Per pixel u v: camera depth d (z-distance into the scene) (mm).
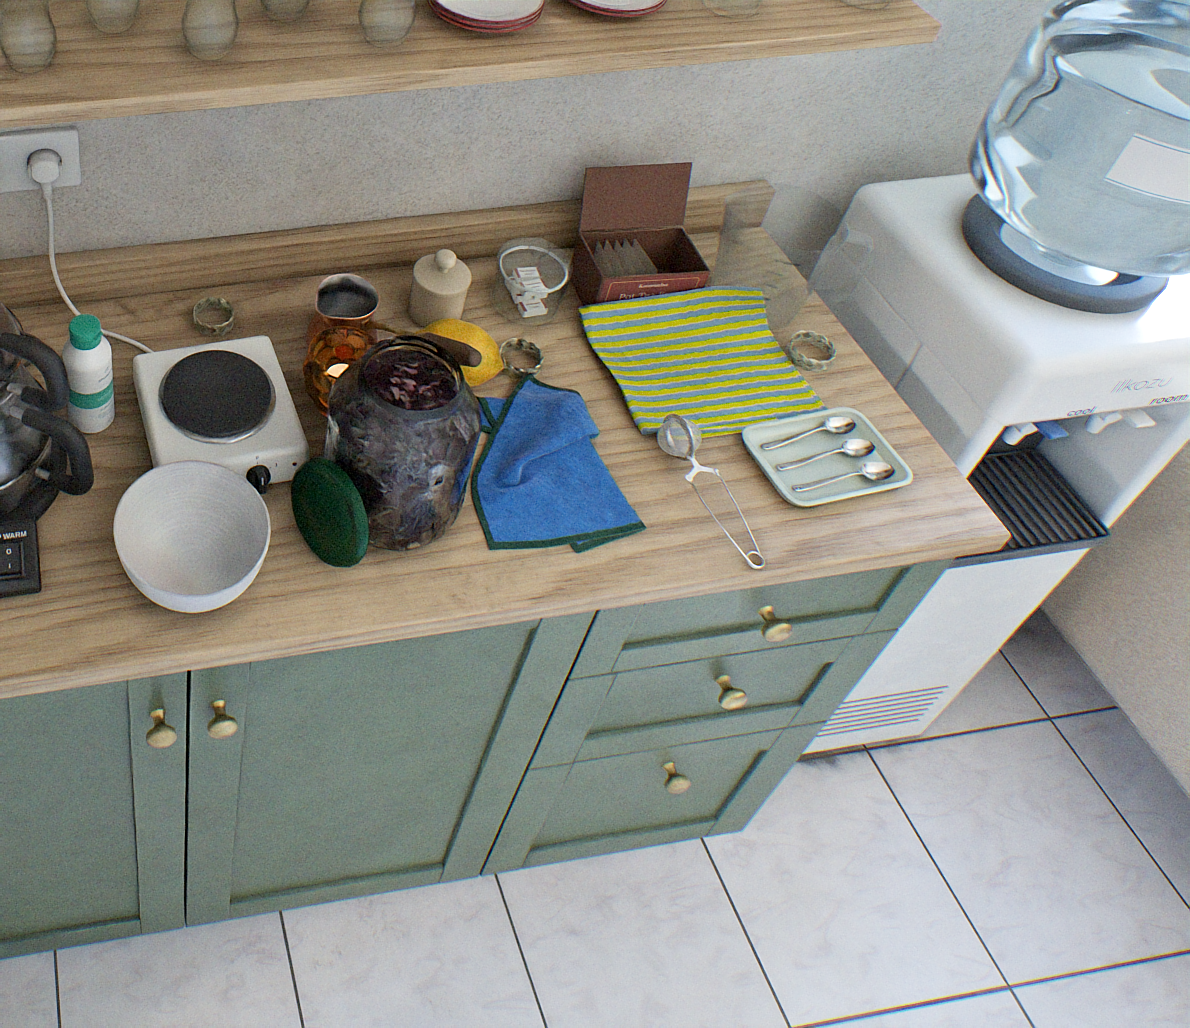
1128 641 1723
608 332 1365
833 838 1761
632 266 1374
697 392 1304
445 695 1271
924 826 1774
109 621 1097
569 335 1377
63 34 1117
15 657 1070
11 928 1519
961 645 1649
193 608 1057
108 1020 1584
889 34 1126
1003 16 1391
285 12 1147
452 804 1476
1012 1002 1599
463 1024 1580
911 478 1204
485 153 1406
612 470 1229
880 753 1858
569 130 1402
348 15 1143
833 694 1417
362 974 1626
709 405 1290
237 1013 1590
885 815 1786
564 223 1467
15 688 1060
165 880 1475
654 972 1627
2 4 1160
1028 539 1452
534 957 1641
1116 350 1241
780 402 1294
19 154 1286
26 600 1114
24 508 1168
